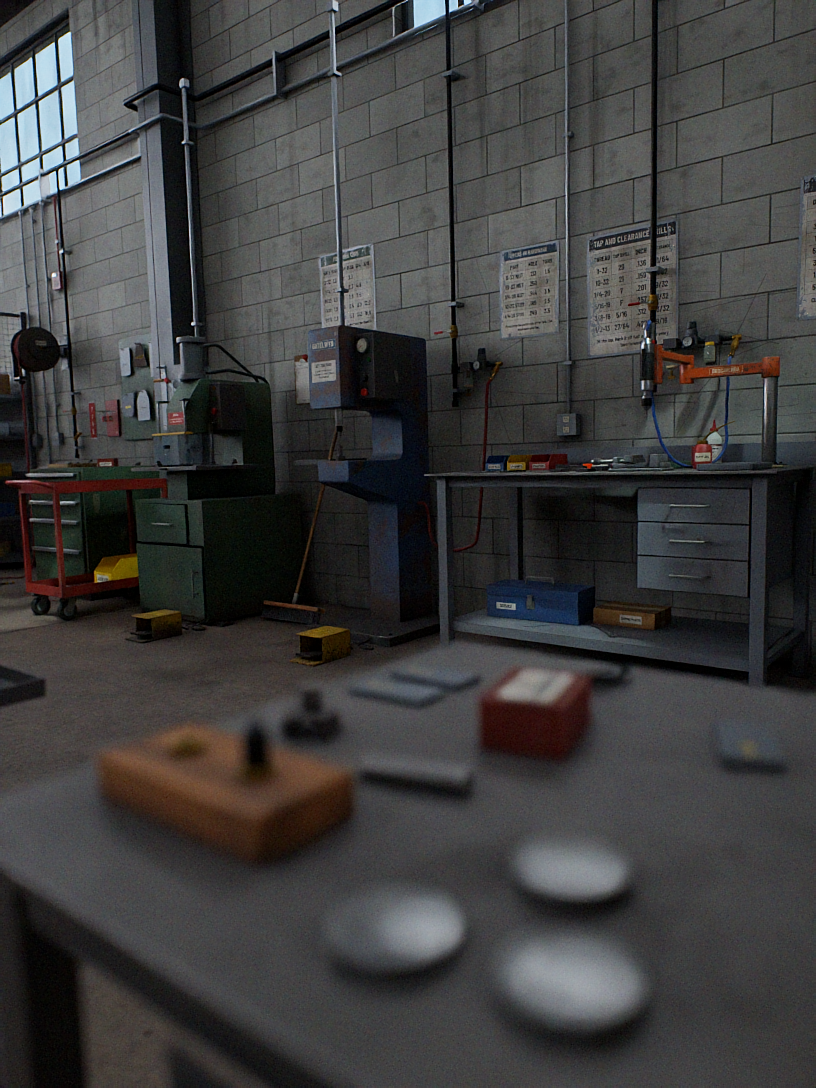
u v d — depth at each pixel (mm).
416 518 4483
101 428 6839
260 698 3244
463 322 4433
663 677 777
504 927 374
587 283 3951
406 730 647
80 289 6829
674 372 3729
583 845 430
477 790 527
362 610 5058
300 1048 301
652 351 3076
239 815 438
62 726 2962
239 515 4819
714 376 3348
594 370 3977
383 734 639
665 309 3723
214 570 4692
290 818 450
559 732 571
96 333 6742
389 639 4051
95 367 6804
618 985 317
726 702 696
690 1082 279
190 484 4820
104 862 445
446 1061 292
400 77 4534
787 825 467
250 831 433
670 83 3611
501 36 4114
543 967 329
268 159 5259
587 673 739
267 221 5322
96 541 5699
